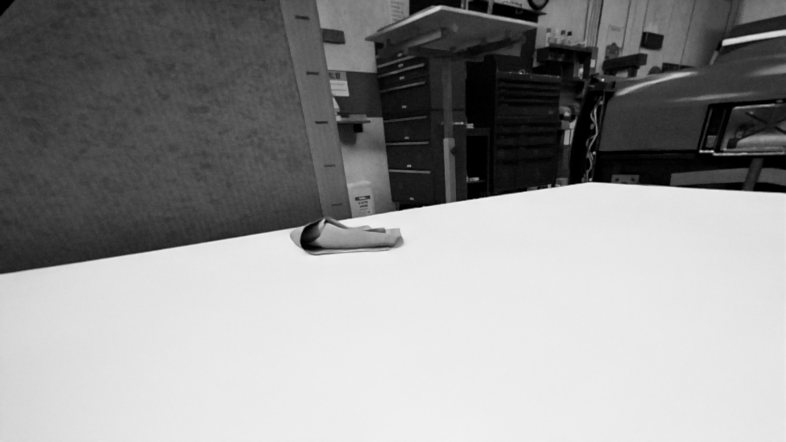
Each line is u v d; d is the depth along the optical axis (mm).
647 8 6267
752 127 1735
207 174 441
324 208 527
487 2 4349
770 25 4401
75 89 359
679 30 6997
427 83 3626
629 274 269
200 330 214
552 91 5042
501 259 311
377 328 206
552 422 134
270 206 492
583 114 2077
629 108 1965
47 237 390
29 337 216
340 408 146
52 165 371
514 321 207
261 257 351
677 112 1860
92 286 296
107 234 415
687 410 137
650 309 215
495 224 437
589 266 287
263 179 474
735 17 7855
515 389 152
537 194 648
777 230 367
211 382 166
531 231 398
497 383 156
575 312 215
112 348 199
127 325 225
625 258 303
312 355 183
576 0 5349
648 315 208
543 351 178
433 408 144
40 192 374
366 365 173
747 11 6733
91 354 194
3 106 339
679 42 7137
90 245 411
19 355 196
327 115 481
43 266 397
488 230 410
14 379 175
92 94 367
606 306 221
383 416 141
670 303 221
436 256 327
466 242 366
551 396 147
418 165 4177
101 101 372
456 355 177
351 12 3775
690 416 134
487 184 5045
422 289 256
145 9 363
